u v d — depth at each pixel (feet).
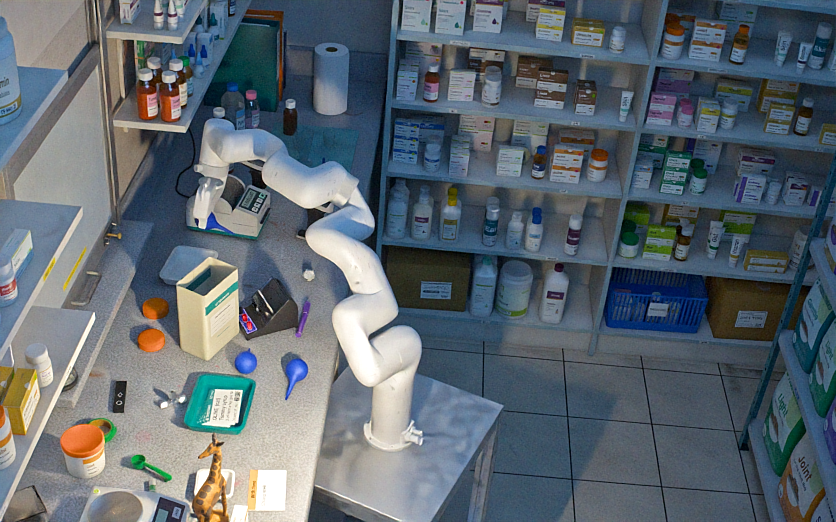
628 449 12.172
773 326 13.226
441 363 13.106
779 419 11.316
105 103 8.417
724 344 13.294
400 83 11.571
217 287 8.117
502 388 12.833
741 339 13.337
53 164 7.460
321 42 12.344
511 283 12.977
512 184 12.132
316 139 11.276
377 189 13.428
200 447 7.598
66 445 7.148
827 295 10.540
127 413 7.801
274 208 10.165
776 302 13.014
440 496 8.149
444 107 11.631
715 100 11.725
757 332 13.277
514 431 12.256
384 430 8.427
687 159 11.984
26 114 5.419
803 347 10.847
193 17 8.709
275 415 7.930
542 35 11.366
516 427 12.312
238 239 9.705
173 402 7.895
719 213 13.257
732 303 13.014
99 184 8.578
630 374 13.242
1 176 6.464
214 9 10.069
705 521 11.374
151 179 10.183
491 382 12.903
